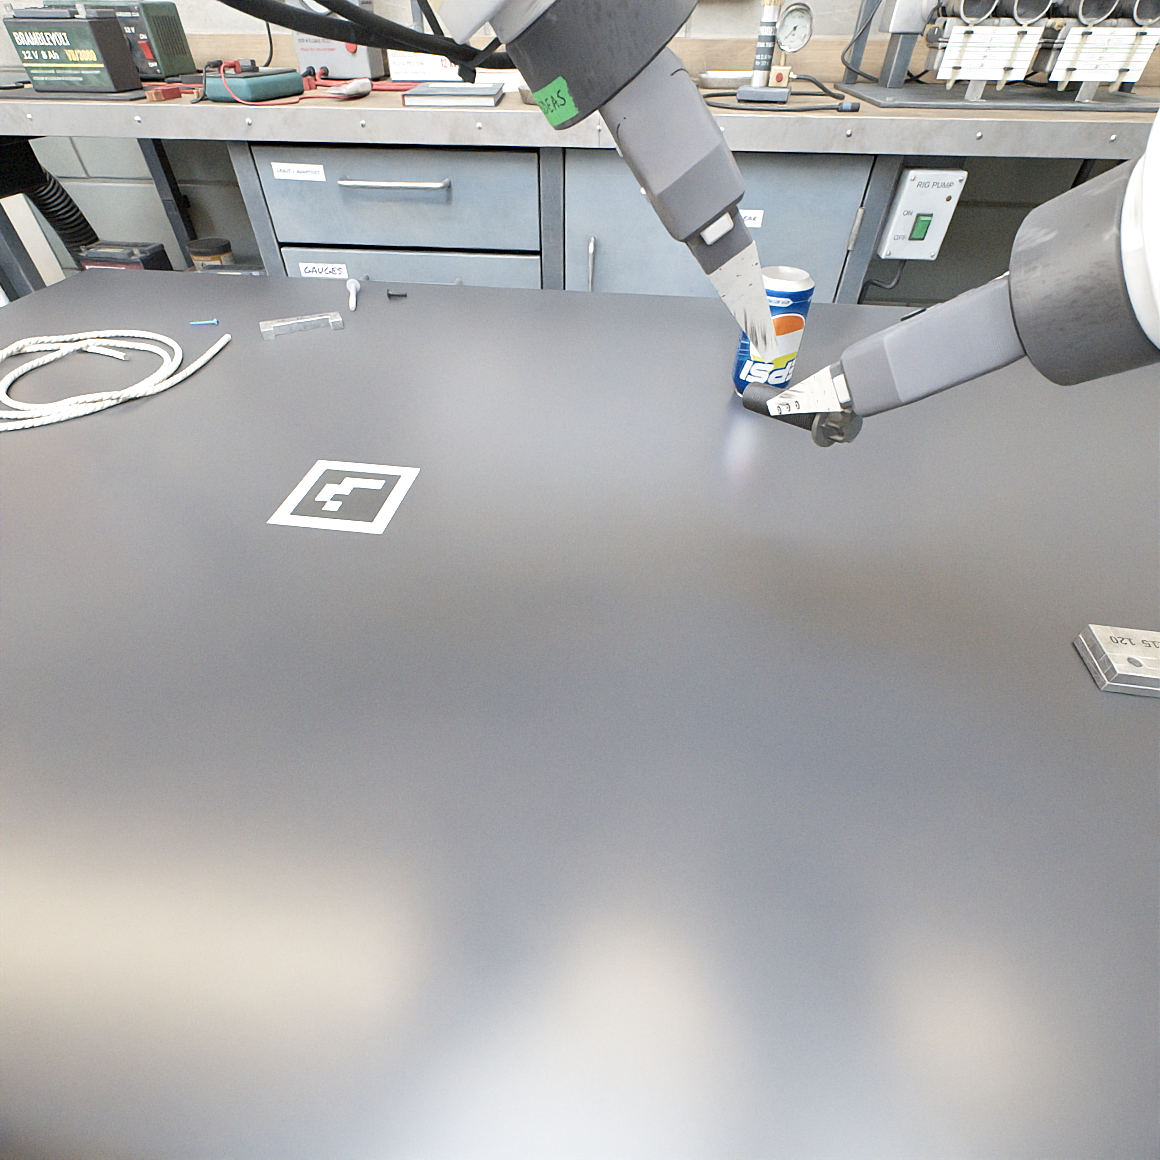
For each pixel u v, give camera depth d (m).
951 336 0.208
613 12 0.189
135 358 0.736
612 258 1.099
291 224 1.112
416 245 1.116
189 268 1.674
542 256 1.108
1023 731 0.360
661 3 0.192
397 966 0.270
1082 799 0.329
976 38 0.960
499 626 0.419
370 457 0.576
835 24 1.306
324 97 1.062
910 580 0.455
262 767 0.341
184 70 1.313
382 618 0.424
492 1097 0.238
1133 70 0.967
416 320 0.830
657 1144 0.228
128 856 0.305
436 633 0.414
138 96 1.030
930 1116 0.234
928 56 1.024
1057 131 0.897
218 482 0.545
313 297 0.894
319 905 0.288
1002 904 0.290
